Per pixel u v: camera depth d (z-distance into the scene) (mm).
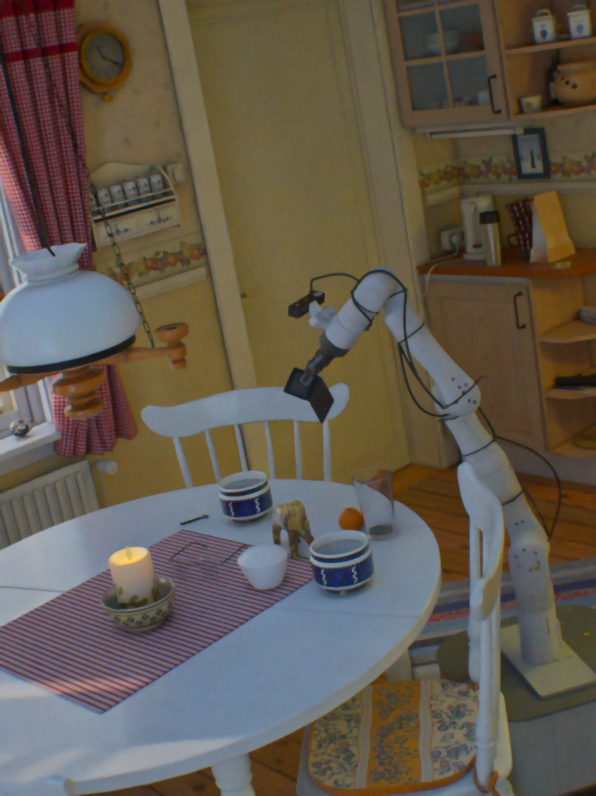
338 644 2207
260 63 4361
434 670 3466
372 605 2335
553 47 4054
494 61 4190
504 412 4680
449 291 4690
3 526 3594
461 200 4650
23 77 3390
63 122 3524
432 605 2332
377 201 4795
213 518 2925
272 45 4390
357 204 4767
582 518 4308
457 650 2973
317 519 2806
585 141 4402
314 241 4632
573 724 2656
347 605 2354
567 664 2794
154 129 3888
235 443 4258
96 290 2202
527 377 4532
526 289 4403
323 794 2257
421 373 4926
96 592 2613
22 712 2152
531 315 4434
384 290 2596
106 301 2198
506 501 2740
